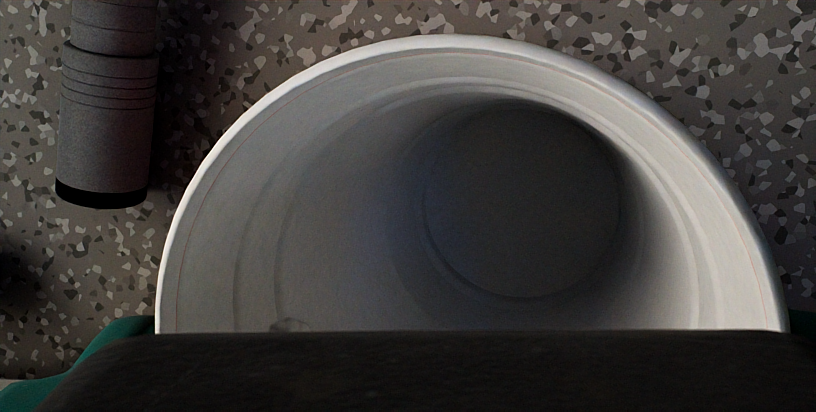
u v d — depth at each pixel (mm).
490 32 209
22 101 239
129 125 213
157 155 233
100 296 245
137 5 205
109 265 243
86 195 216
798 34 195
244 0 220
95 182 215
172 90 229
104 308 245
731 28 197
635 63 203
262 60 222
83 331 248
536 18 206
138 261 240
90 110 209
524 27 207
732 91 200
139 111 214
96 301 246
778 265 204
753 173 202
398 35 214
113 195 217
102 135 211
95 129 210
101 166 213
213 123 228
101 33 204
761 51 197
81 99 208
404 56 107
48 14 233
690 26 199
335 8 216
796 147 199
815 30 194
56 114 238
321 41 218
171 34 226
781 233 203
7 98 240
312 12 217
